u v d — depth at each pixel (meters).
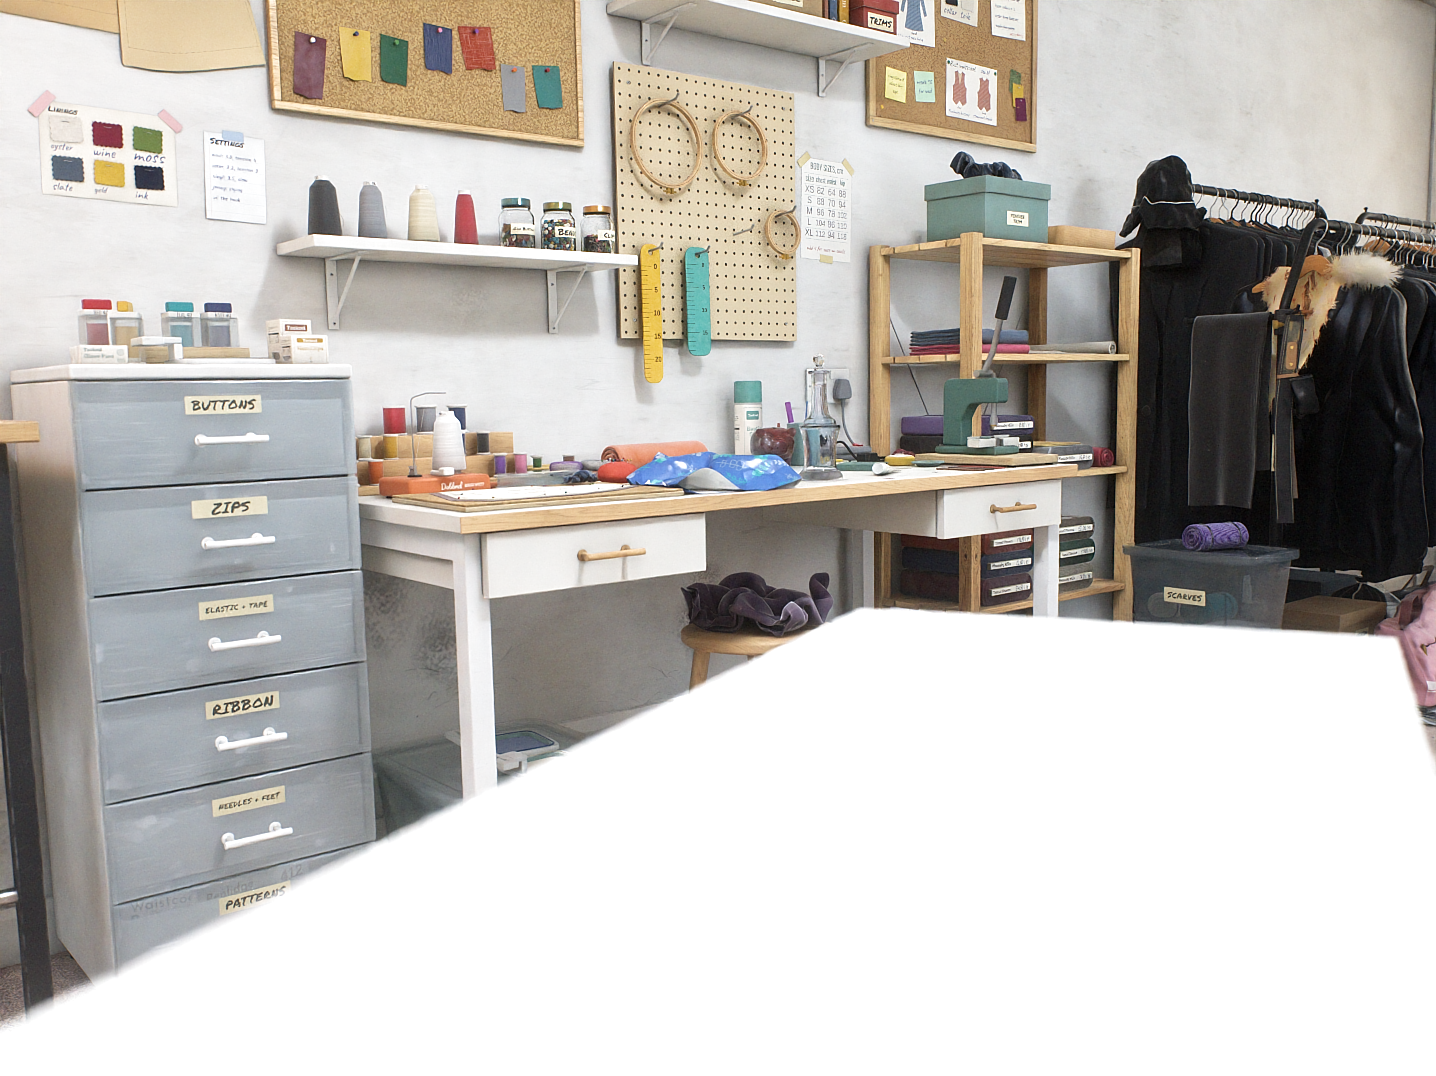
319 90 2.326
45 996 1.761
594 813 0.486
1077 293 3.845
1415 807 0.475
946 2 3.359
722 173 2.920
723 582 2.597
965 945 0.365
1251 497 3.228
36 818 1.735
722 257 2.939
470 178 2.547
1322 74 4.676
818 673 0.718
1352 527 3.197
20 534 2.089
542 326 2.680
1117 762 0.539
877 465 2.526
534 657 2.733
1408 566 3.105
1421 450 3.059
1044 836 0.452
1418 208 5.270
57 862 2.098
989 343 3.157
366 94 2.384
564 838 0.459
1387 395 3.070
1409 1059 0.299
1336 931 0.370
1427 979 0.339
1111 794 0.497
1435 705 3.457
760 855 0.439
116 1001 0.340
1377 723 0.592
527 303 2.653
